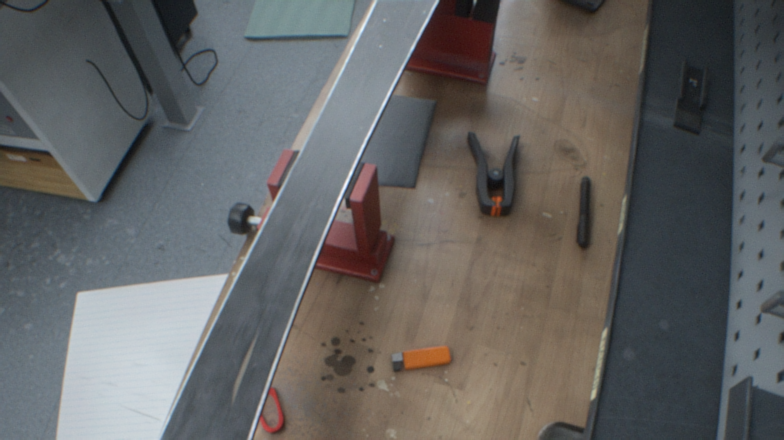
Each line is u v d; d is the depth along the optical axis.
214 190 1.864
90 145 1.664
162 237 1.813
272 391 0.689
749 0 0.589
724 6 0.640
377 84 0.629
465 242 0.754
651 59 0.604
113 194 1.874
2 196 1.894
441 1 0.725
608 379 0.486
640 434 0.472
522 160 0.796
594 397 0.479
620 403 0.480
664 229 0.531
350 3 2.131
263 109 1.971
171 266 1.779
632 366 0.490
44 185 1.802
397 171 0.789
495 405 0.690
